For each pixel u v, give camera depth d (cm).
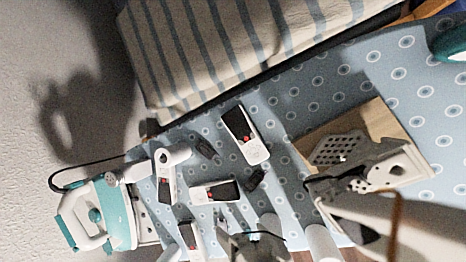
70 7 69.8
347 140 21.7
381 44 21.6
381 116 21.4
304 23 50.8
